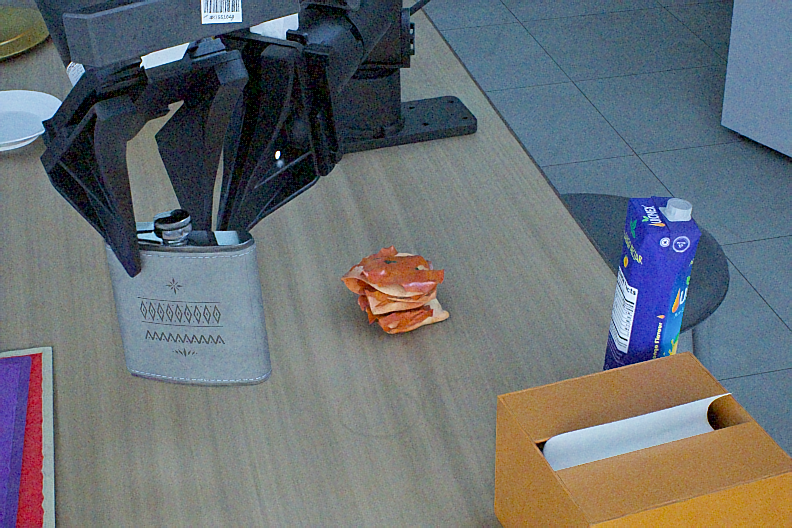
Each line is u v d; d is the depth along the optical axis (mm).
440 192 1235
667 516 742
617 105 3199
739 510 760
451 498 884
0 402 974
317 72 890
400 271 1044
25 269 1136
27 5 1662
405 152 1304
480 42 3539
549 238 1162
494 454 921
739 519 763
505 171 1267
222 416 962
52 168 810
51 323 1067
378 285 1038
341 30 919
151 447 934
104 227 823
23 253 1158
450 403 970
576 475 761
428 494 888
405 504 880
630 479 757
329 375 1001
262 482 901
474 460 916
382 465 913
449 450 925
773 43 2866
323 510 877
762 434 788
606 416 805
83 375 1007
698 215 2751
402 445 931
